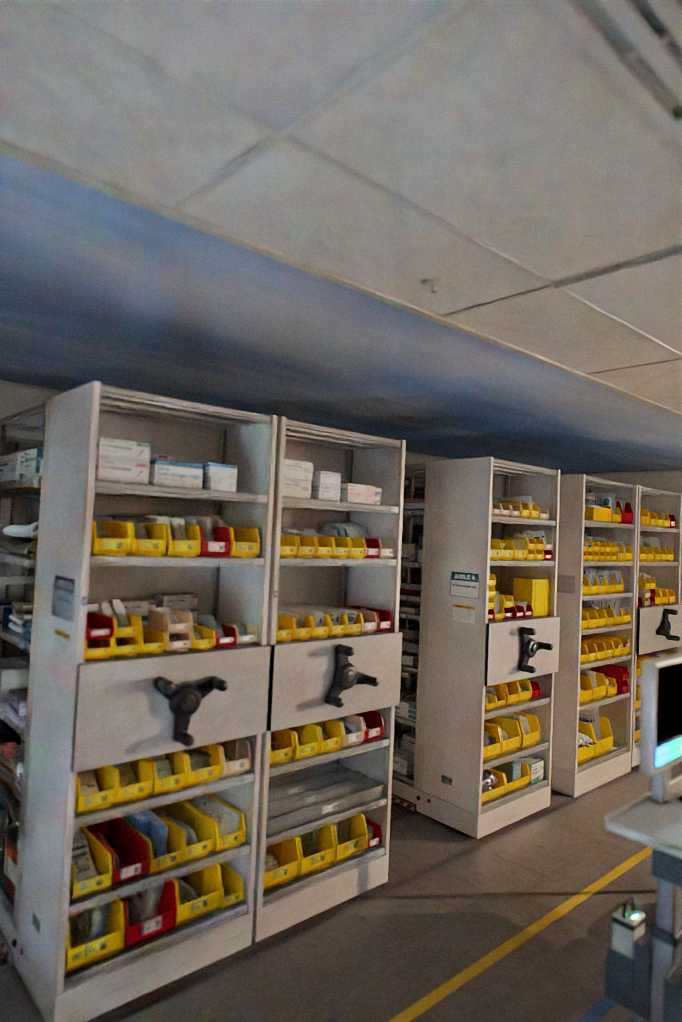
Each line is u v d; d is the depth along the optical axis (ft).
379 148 5.045
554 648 14.493
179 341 10.593
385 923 10.003
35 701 8.583
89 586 9.158
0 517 13.842
